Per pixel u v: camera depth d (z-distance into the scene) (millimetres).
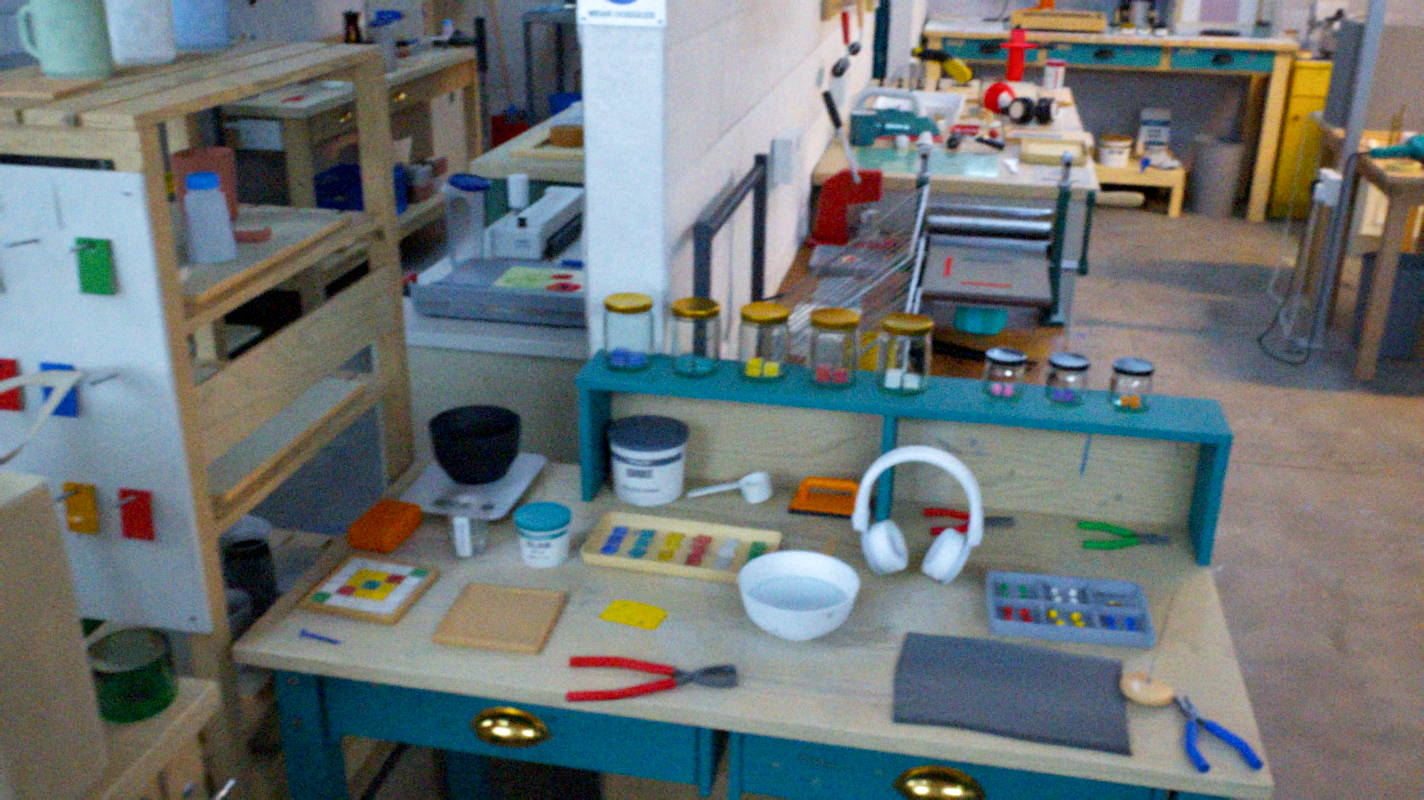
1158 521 1921
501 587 1710
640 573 1771
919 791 1480
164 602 1576
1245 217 6798
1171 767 1400
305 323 1756
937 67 6746
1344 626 3099
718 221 2043
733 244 2516
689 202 2074
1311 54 6602
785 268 3244
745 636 1629
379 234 1976
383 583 1715
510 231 2993
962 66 4838
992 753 1429
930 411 1801
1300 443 4097
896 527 1781
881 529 1746
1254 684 2872
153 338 1442
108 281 1413
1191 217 6781
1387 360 4812
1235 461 3966
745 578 1657
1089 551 1844
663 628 1644
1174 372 4667
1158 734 1453
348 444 3999
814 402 1830
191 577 1553
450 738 1617
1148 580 1770
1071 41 6532
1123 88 7191
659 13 1834
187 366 1488
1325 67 6478
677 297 2042
